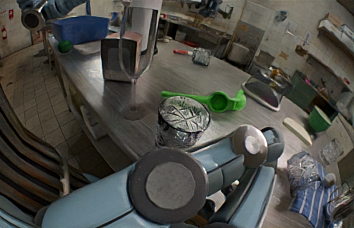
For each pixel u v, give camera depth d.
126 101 0.318
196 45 2.833
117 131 0.246
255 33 2.234
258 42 2.269
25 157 0.150
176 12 3.067
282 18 1.599
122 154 0.823
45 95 1.243
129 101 0.320
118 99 0.317
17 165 0.116
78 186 0.325
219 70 0.637
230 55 2.401
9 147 0.106
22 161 0.133
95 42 0.618
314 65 1.672
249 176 0.052
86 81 0.344
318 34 1.343
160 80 0.429
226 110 0.381
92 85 0.336
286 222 0.140
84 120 0.866
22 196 0.096
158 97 0.357
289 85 1.806
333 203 0.115
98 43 0.612
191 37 3.191
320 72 1.624
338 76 1.323
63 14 0.231
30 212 0.105
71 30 0.496
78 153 0.900
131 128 0.260
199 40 3.104
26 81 1.312
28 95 1.140
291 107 0.551
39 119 0.978
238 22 2.336
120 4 4.068
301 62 1.856
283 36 1.890
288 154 0.288
